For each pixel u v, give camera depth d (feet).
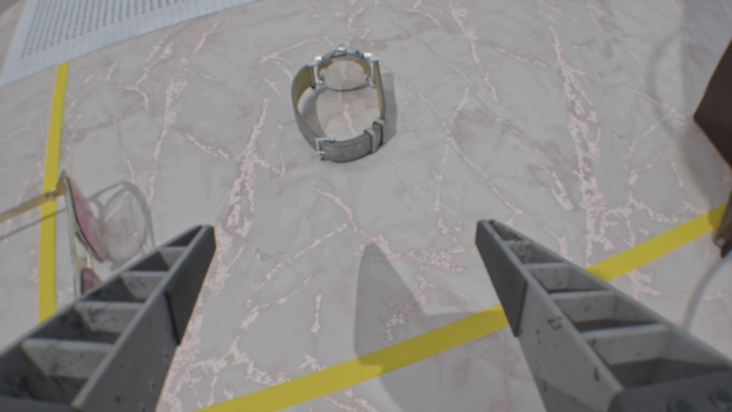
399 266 0.845
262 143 1.040
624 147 0.988
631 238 0.852
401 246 0.869
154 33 1.346
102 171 1.019
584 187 0.929
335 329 0.781
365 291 0.820
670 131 1.013
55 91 1.216
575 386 0.257
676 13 1.320
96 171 1.020
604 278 0.807
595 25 1.270
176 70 1.222
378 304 0.804
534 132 1.024
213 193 0.963
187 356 0.760
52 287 0.843
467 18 1.297
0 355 0.230
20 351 0.245
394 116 1.070
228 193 0.961
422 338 0.764
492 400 0.698
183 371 0.744
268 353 0.760
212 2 1.423
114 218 0.938
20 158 1.066
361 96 1.115
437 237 0.877
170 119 1.106
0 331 0.788
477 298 0.801
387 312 0.795
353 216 0.914
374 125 0.964
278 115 1.091
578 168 0.958
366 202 0.932
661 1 1.361
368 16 1.320
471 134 1.027
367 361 0.745
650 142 0.995
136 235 0.910
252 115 1.096
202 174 0.996
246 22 1.339
